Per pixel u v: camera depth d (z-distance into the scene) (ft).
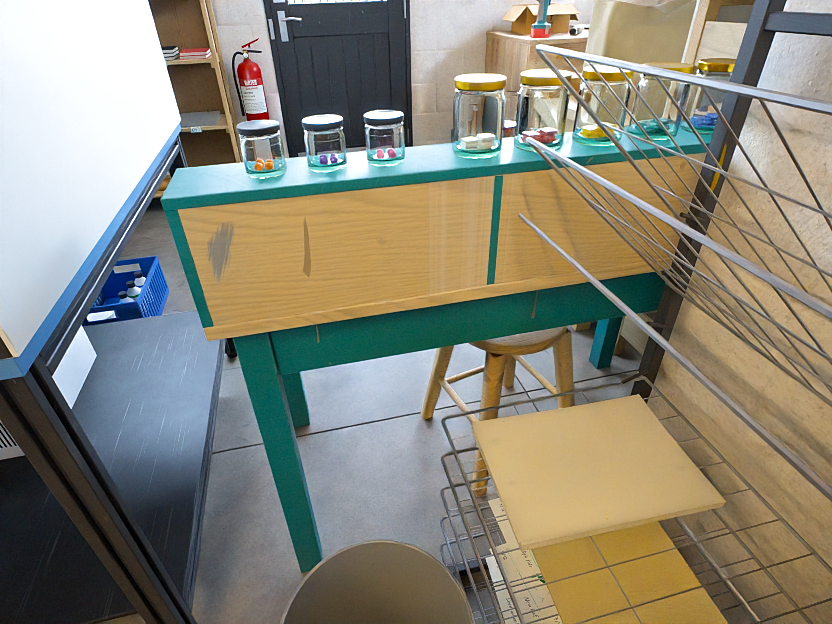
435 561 2.553
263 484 4.525
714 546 2.878
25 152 1.896
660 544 2.367
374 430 5.042
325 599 2.690
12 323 1.652
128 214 3.046
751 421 1.070
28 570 3.119
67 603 2.943
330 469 4.647
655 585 2.208
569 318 3.094
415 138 11.826
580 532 2.061
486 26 10.836
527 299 2.925
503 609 3.036
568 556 2.329
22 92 1.943
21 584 3.046
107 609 2.908
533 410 5.219
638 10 4.721
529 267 2.601
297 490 3.277
